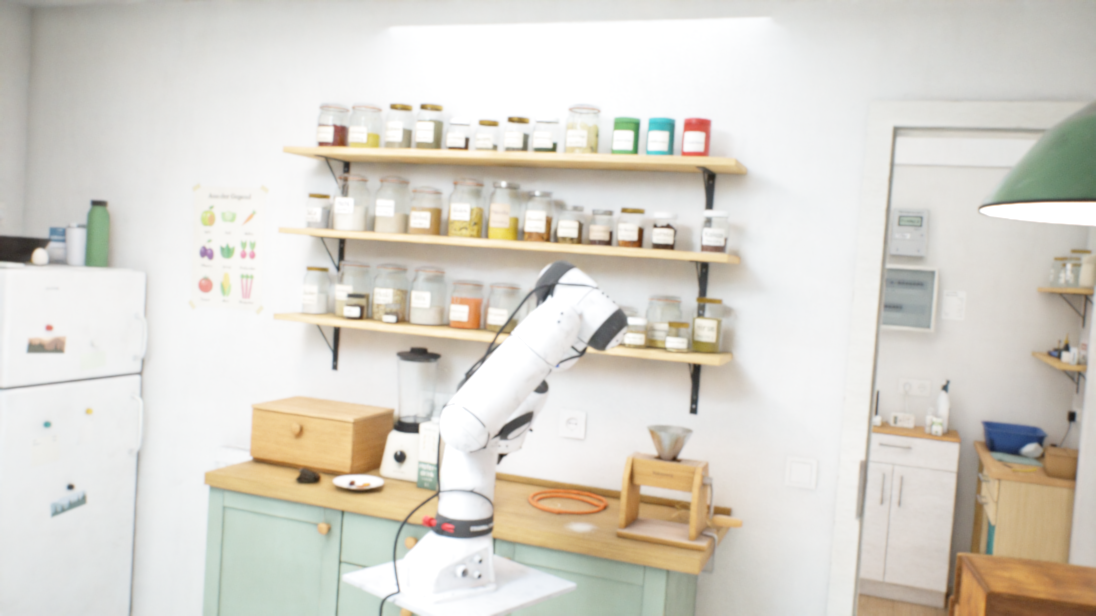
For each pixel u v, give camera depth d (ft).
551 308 6.019
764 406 8.477
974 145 12.618
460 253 9.507
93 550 10.384
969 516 15.585
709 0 8.584
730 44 8.524
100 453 10.367
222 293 10.545
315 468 9.143
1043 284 15.141
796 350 8.370
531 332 5.992
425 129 9.130
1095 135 2.972
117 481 10.632
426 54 9.600
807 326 8.333
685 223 8.698
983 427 15.194
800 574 8.393
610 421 8.986
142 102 10.894
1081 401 14.335
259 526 8.748
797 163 8.338
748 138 8.483
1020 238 15.245
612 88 8.919
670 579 7.519
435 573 5.842
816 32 8.261
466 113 9.456
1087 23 7.532
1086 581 9.889
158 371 10.884
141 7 10.874
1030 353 15.224
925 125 7.923
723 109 8.557
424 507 8.144
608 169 8.885
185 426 10.761
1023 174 3.119
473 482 6.046
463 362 9.517
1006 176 3.251
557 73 9.109
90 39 11.149
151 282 10.896
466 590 5.955
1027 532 12.789
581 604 7.652
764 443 8.483
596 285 6.325
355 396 9.967
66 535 10.020
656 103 8.773
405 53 9.684
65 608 10.086
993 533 13.627
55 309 9.657
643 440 8.876
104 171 11.111
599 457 9.031
